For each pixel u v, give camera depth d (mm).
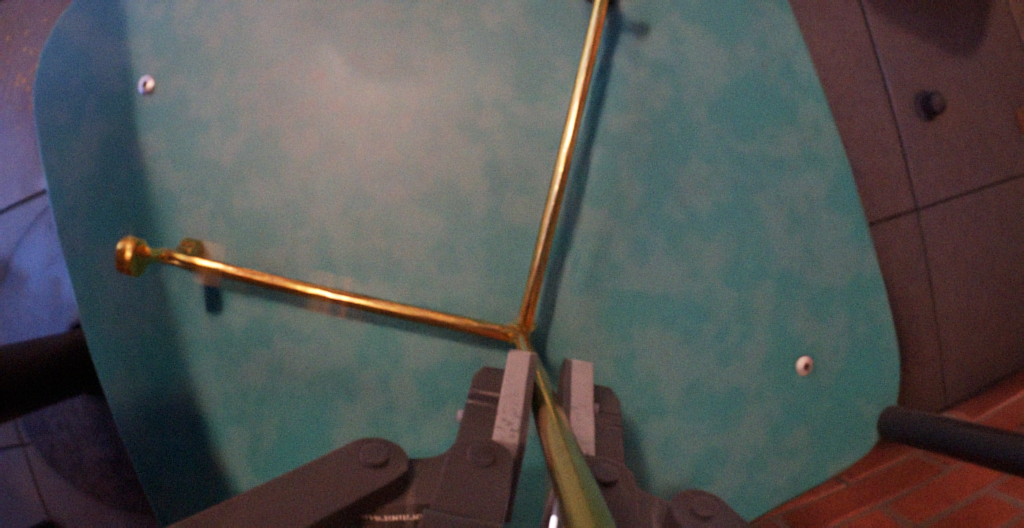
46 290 688
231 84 277
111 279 276
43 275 688
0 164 697
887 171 769
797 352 296
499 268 287
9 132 697
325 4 279
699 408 294
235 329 280
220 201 278
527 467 289
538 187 287
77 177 273
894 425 286
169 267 277
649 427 292
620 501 107
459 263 286
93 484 702
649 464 293
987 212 782
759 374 295
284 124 280
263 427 282
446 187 285
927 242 775
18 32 693
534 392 144
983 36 777
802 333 296
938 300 778
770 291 294
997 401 732
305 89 280
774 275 294
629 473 115
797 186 294
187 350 279
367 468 105
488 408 135
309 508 93
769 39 292
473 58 284
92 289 275
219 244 279
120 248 210
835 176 295
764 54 292
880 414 299
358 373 284
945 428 252
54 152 272
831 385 298
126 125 274
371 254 283
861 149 766
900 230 772
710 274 292
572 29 286
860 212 297
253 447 282
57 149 272
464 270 286
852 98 764
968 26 775
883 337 299
